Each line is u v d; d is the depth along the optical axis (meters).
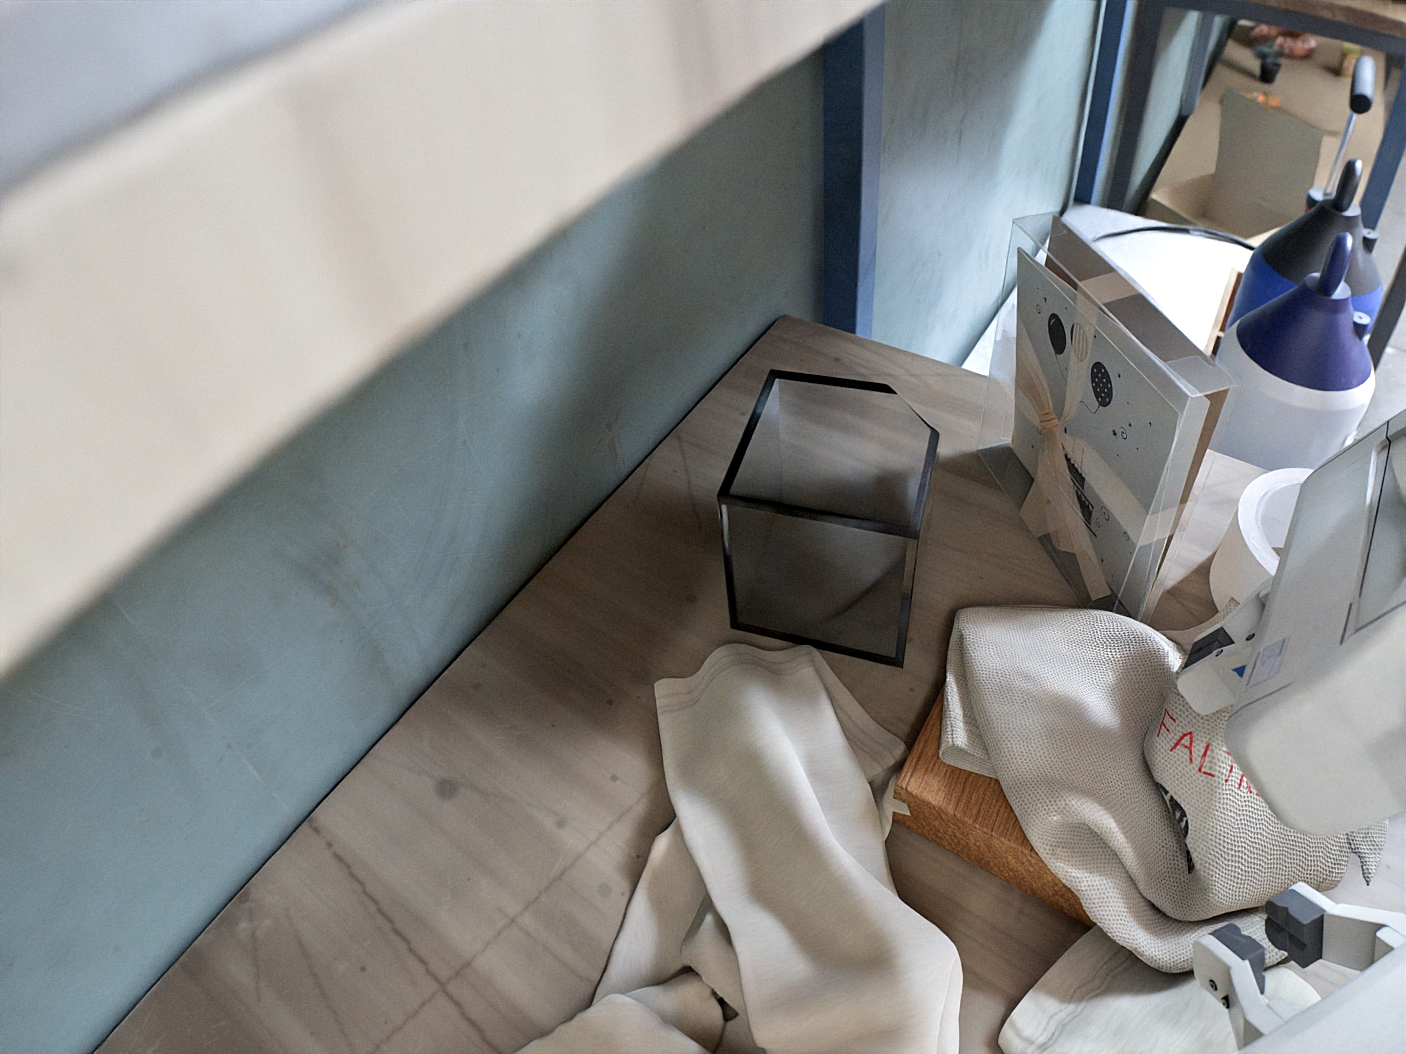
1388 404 1.826
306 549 0.383
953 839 0.375
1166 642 0.418
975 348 1.209
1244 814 0.319
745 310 0.647
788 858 0.360
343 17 0.052
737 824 0.384
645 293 0.534
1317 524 0.291
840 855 0.345
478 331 0.427
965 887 0.372
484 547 0.486
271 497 0.359
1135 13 1.505
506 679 0.476
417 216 0.060
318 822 0.428
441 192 0.061
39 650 0.292
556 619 0.501
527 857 0.404
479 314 0.424
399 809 0.429
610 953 0.370
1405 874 0.343
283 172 0.051
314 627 0.402
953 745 0.371
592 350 0.509
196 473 0.053
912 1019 0.304
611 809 0.417
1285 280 0.679
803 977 0.327
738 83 0.088
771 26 0.089
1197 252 1.323
